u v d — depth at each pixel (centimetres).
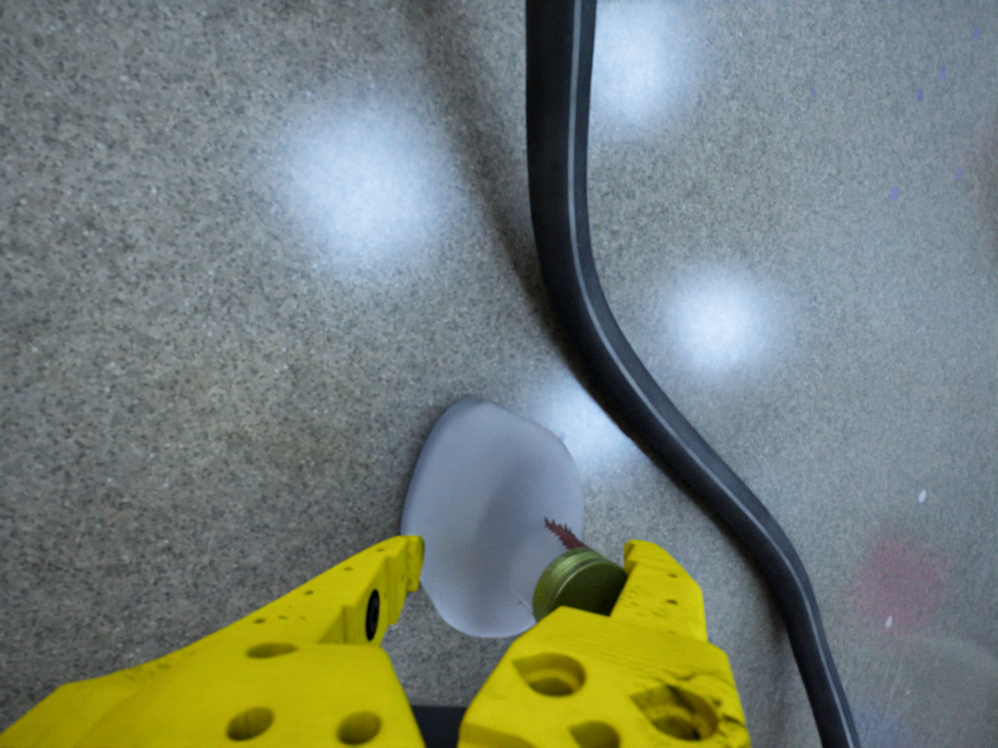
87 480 11.2
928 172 23.0
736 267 18.7
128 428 11.4
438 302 14.0
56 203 10.3
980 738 35.4
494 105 13.9
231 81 11.2
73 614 11.4
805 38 18.5
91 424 11.1
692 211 17.4
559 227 12.9
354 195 12.7
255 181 11.7
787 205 19.4
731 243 18.4
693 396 18.7
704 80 16.8
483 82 13.7
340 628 7.9
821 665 21.8
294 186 12.1
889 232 22.4
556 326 15.8
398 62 12.7
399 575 10.3
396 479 14.3
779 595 21.6
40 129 10.0
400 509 14.4
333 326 12.9
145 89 10.6
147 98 10.7
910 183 22.5
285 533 13.2
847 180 20.7
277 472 12.9
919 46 21.4
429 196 13.5
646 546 10.5
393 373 13.8
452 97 13.4
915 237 23.3
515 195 14.5
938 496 27.8
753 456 20.7
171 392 11.6
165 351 11.5
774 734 24.3
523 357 15.4
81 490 11.2
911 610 28.4
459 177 13.8
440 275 13.9
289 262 12.3
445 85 13.3
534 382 15.7
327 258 12.6
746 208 18.5
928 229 23.7
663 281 17.3
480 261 14.4
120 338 11.1
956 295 25.6
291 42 11.6
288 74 11.7
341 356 13.1
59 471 10.9
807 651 21.9
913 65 21.4
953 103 23.1
